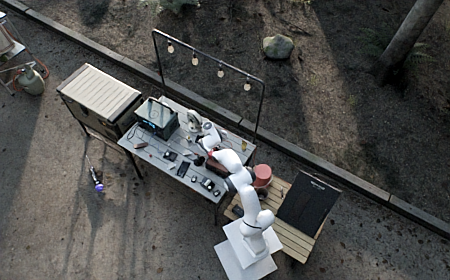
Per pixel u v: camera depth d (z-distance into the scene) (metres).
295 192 2.667
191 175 2.697
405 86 4.123
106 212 3.260
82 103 2.953
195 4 4.450
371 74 4.128
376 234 3.215
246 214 2.072
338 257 3.093
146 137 2.876
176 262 3.032
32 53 3.923
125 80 4.150
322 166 3.471
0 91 4.007
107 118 2.875
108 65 4.273
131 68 4.142
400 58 3.789
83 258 3.029
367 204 3.375
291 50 4.228
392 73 3.965
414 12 3.362
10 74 4.152
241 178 2.039
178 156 2.786
